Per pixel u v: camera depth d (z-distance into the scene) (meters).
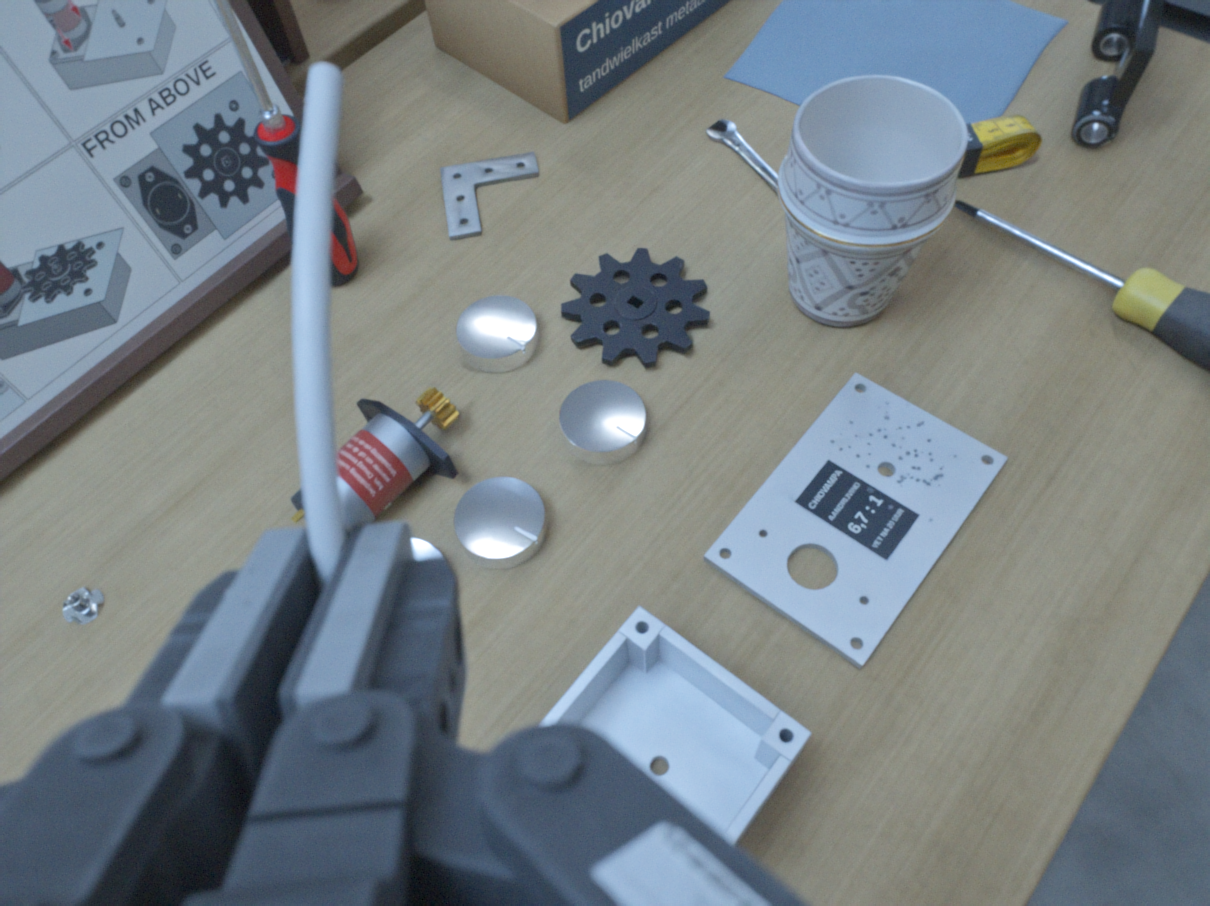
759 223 0.539
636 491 0.453
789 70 0.606
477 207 0.561
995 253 0.515
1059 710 0.386
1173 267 0.502
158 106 0.474
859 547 0.424
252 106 0.508
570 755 0.074
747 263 0.524
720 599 0.421
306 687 0.088
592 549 0.438
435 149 0.590
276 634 0.100
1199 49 0.591
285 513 0.459
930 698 0.392
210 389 0.503
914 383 0.474
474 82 0.622
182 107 0.482
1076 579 0.415
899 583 0.414
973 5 0.627
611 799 0.071
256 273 0.529
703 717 0.388
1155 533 0.424
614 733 0.387
